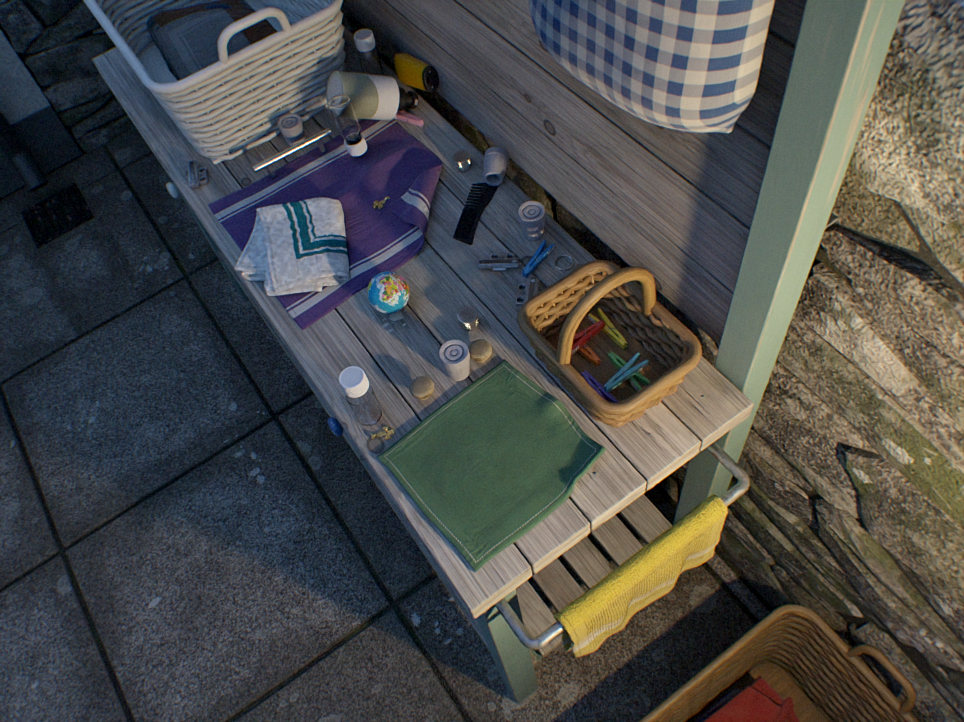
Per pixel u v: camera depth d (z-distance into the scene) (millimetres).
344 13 1906
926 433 977
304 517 1919
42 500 2039
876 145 770
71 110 2645
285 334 1215
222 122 1370
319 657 1745
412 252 1272
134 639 1804
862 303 965
